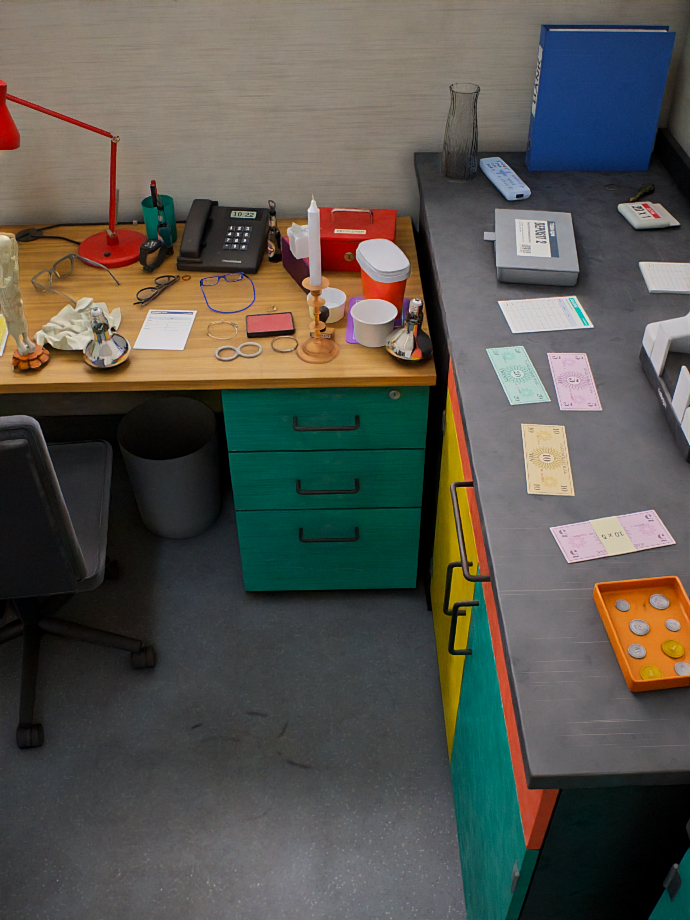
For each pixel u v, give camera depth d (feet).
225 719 6.711
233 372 5.912
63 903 5.688
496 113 7.006
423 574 7.748
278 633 7.305
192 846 5.978
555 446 4.480
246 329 6.207
